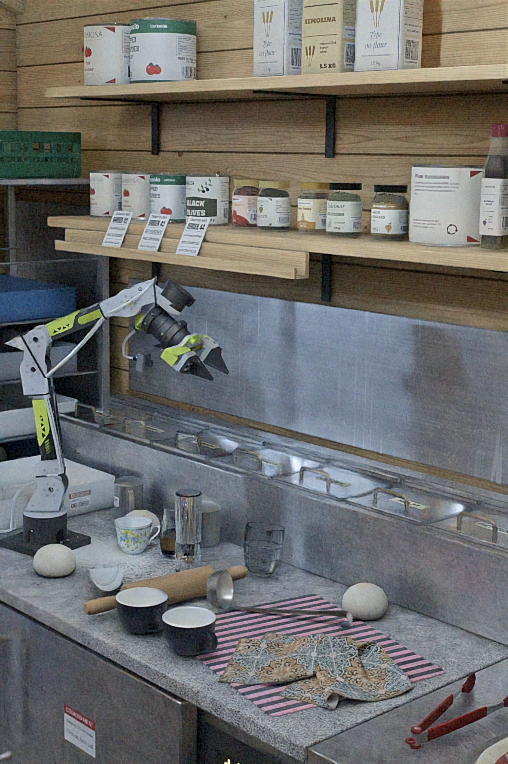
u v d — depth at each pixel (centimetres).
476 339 241.4
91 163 333.6
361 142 258.9
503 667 202.3
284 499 250.2
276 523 253.0
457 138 239.9
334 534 240.4
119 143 323.0
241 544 262.3
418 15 230.3
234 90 250.3
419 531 223.6
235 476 261.1
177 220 285.3
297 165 274.1
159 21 275.8
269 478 253.9
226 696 189.9
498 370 238.3
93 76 293.4
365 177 259.2
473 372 242.9
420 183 225.7
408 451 258.3
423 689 193.4
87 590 234.7
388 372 260.0
